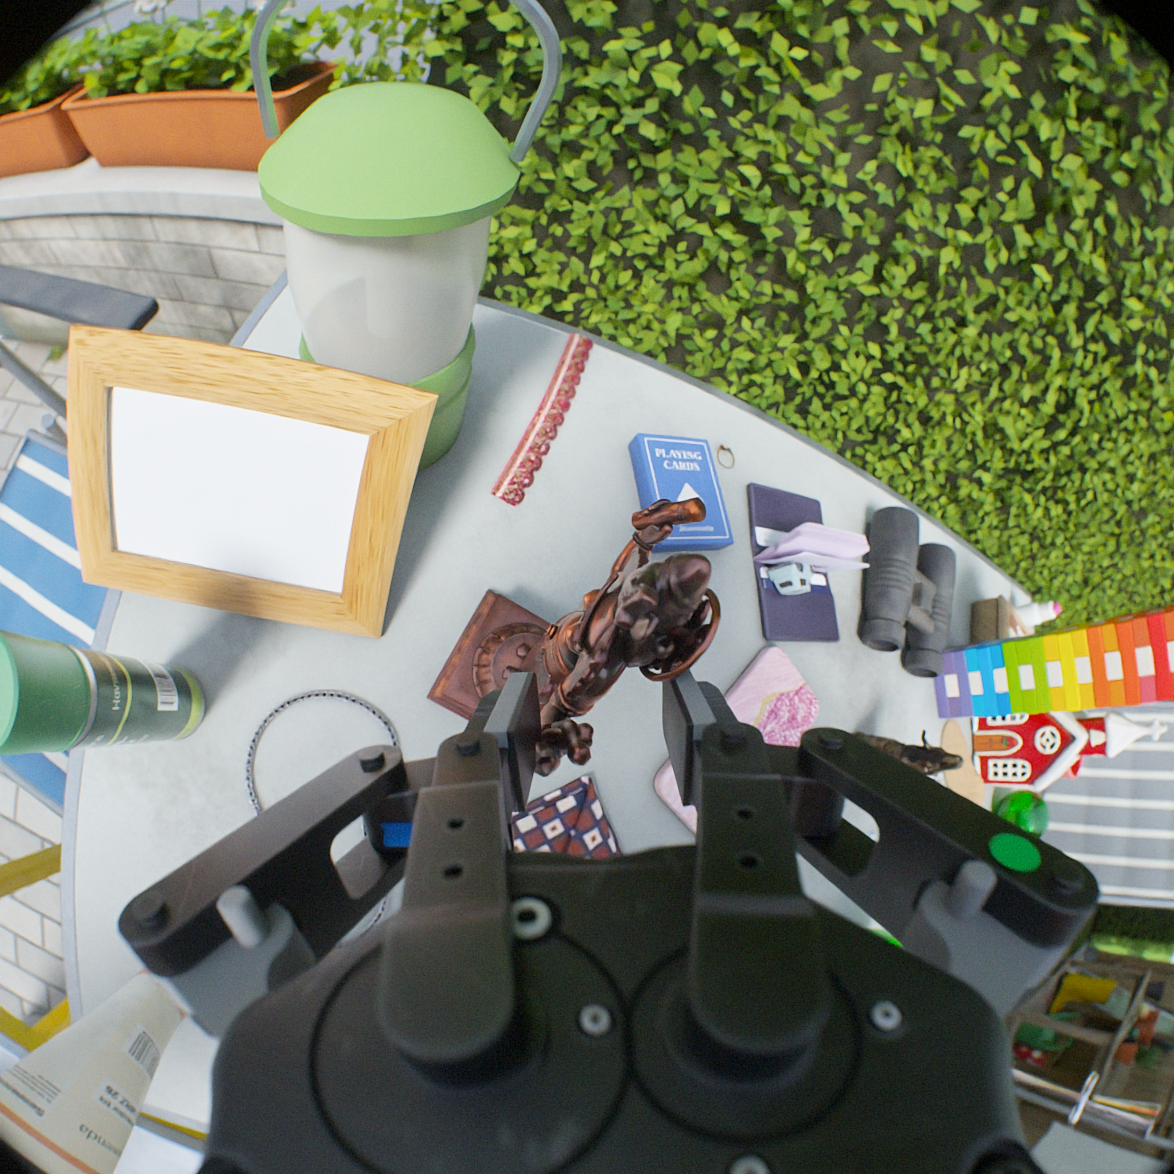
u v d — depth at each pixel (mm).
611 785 291
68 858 151
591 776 287
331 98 81
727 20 249
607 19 253
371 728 246
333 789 69
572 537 315
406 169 95
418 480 283
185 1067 143
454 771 76
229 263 531
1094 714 783
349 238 112
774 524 378
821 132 339
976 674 391
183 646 211
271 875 51
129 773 183
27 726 78
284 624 238
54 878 492
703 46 289
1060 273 368
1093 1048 1064
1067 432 625
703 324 756
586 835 264
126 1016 103
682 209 495
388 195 98
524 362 329
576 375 341
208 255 505
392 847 79
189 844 190
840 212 470
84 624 356
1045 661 318
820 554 356
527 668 211
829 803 76
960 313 507
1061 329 470
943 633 391
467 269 151
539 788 274
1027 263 406
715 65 293
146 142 282
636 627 109
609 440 341
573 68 339
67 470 353
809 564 351
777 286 617
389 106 84
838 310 598
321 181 89
